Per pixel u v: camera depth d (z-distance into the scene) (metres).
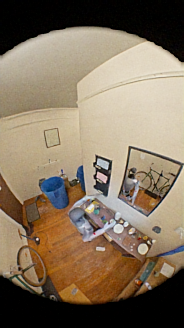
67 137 2.316
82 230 0.562
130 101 0.391
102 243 0.986
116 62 0.237
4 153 1.239
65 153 2.481
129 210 0.763
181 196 0.259
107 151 0.802
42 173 2.189
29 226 1.109
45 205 1.893
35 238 0.948
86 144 1.070
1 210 0.707
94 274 0.422
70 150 2.556
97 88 0.537
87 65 0.344
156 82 0.171
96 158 0.993
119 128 0.584
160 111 0.263
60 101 1.304
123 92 0.388
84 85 0.630
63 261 0.630
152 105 0.285
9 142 1.259
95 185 1.236
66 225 1.397
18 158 1.562
